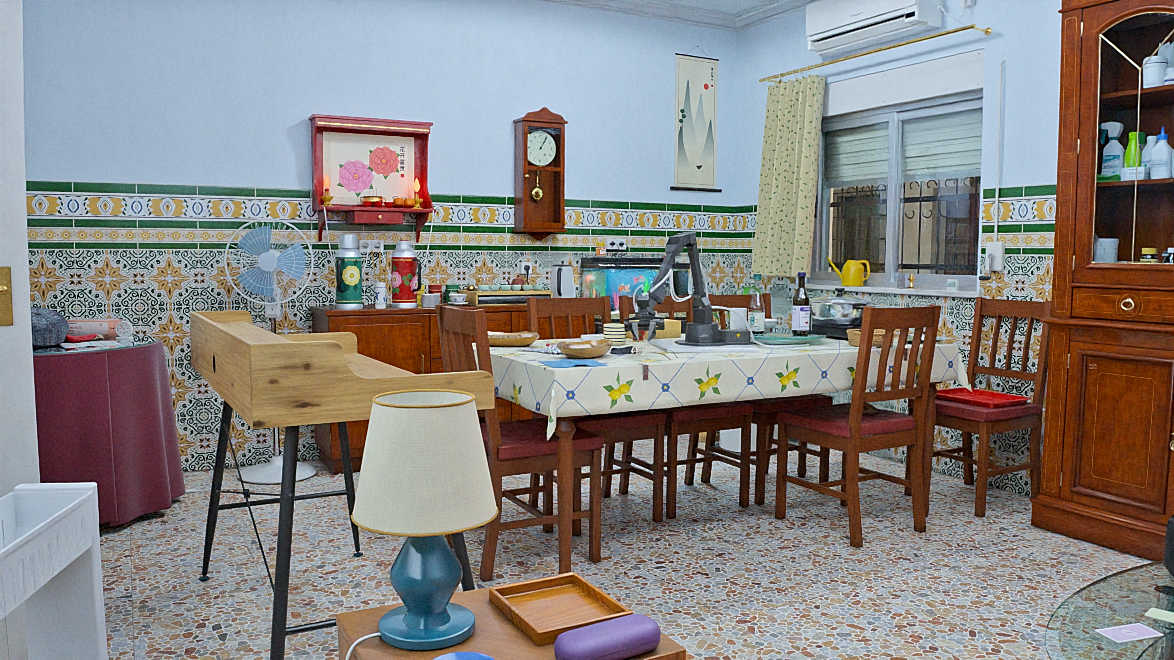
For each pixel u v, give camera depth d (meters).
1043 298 3.897
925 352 3.419
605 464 3.951
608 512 3.751
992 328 4.142
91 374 3.268
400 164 4.749
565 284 4.964
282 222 4.128
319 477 4.291
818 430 3.432
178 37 4.184
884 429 3.389
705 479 4.236
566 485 2.811
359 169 4.644
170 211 4.228
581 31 5.235
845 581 2.943
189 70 4.222
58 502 1.400
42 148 3.944
